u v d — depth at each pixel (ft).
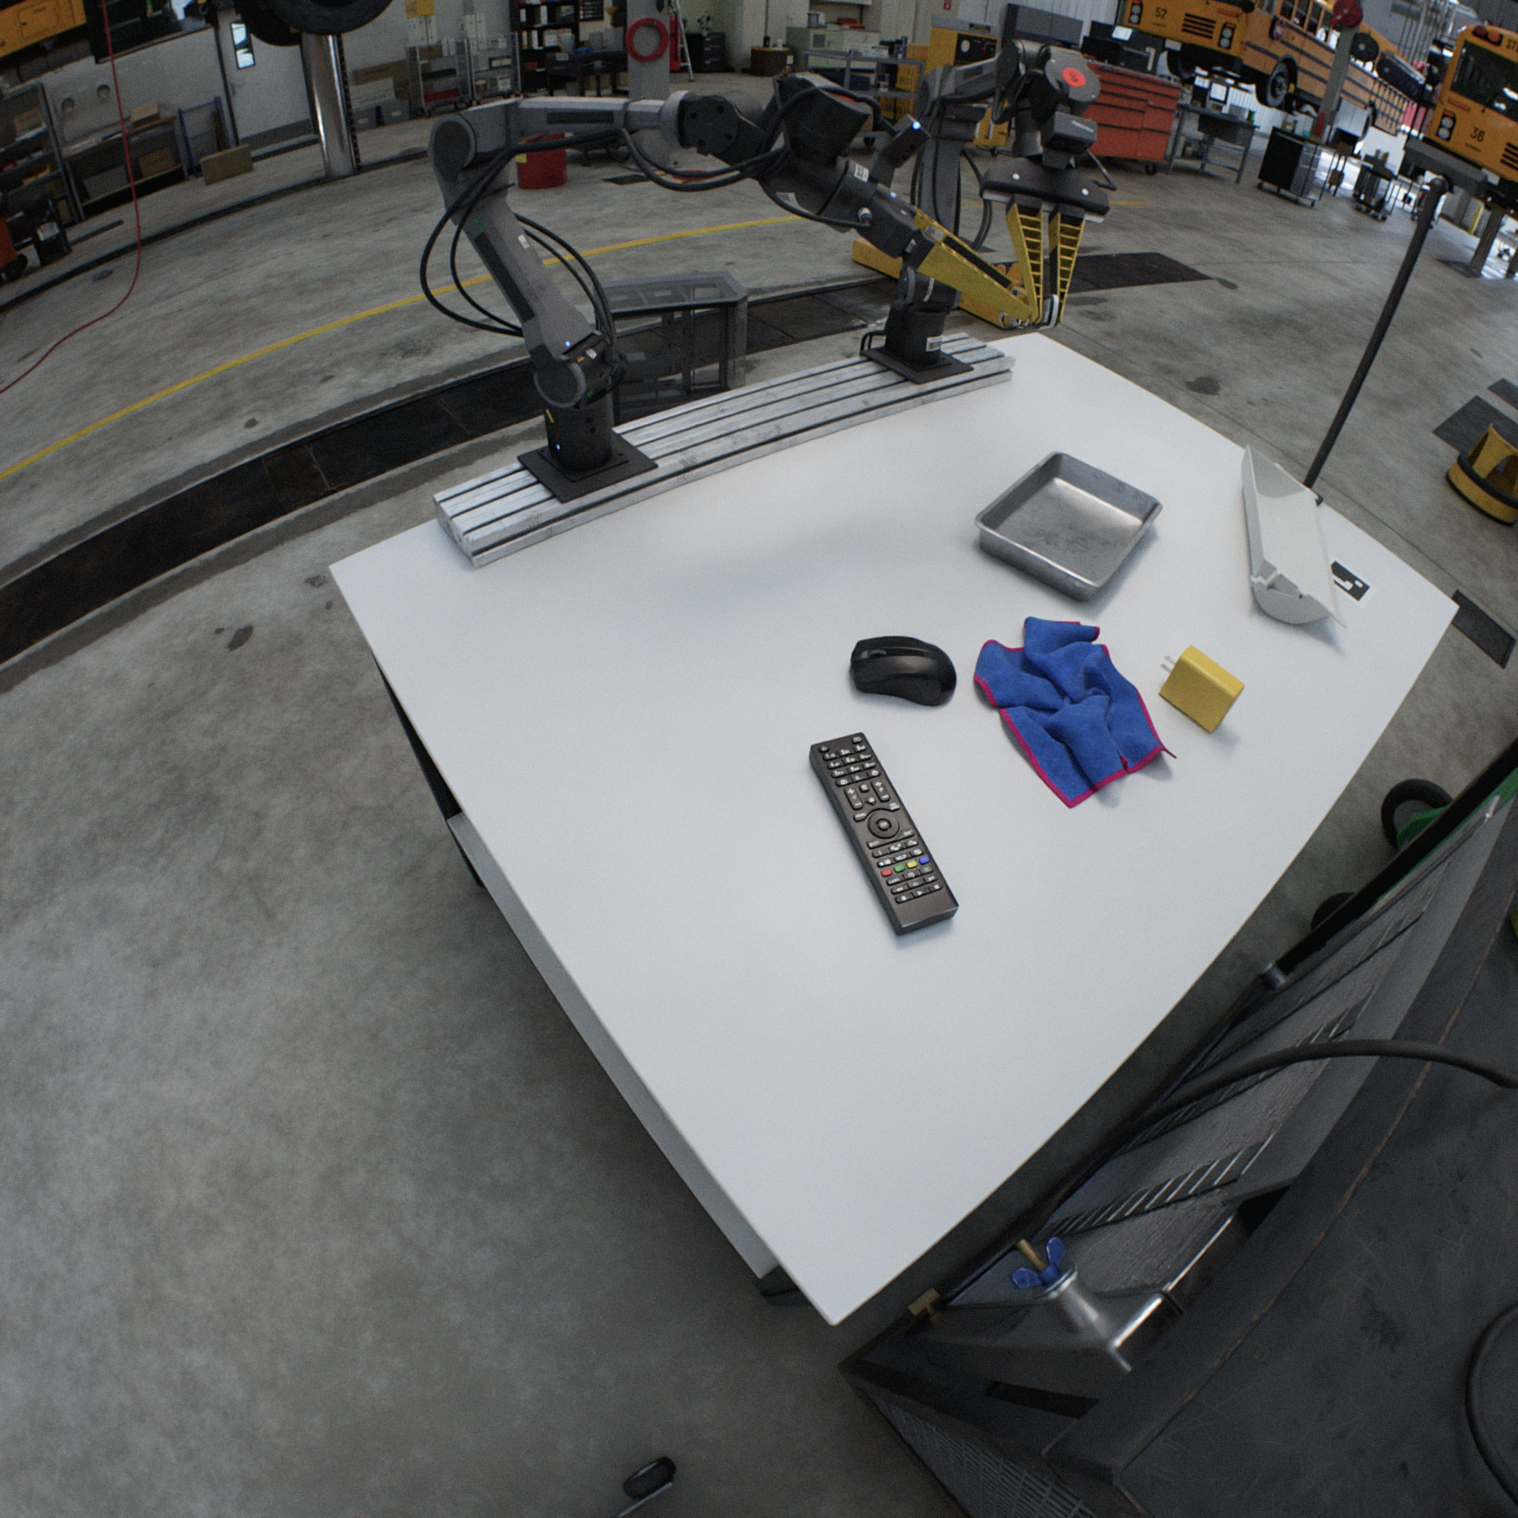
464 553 2.871
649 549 2.920
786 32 33.563
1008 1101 1.758
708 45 32.785
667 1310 3.310
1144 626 2.800
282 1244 3.301
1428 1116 1.178
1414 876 2.475
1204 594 2.953
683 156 17.282
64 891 4.390
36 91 16.422
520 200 14.312
